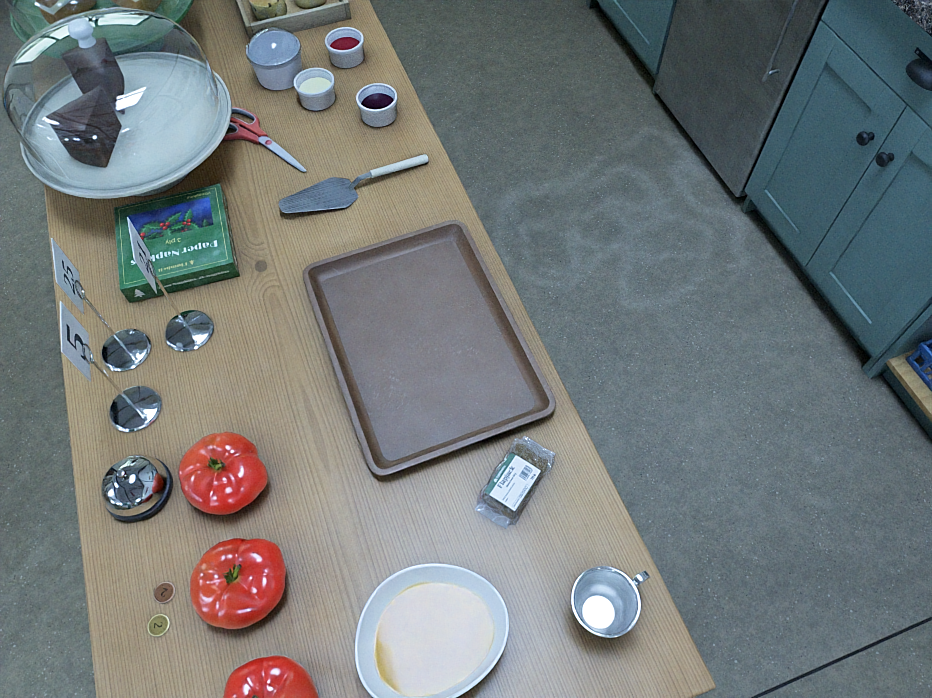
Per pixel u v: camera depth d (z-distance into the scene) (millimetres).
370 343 1044
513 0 2954
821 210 1983
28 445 1979
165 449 969
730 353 2091
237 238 1153
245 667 780
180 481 902
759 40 2002
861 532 1820
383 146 1252
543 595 864
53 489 1913
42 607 1760
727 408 2001
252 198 1196
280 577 841
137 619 858
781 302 2178
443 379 1012
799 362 2072
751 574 1772
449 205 1181
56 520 1870
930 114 1570
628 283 2223
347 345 1043
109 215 1182
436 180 1209
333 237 1150
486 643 812
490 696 810
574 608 796
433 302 1079
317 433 977
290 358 1038
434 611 830
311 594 869
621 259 2270
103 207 1191
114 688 820
